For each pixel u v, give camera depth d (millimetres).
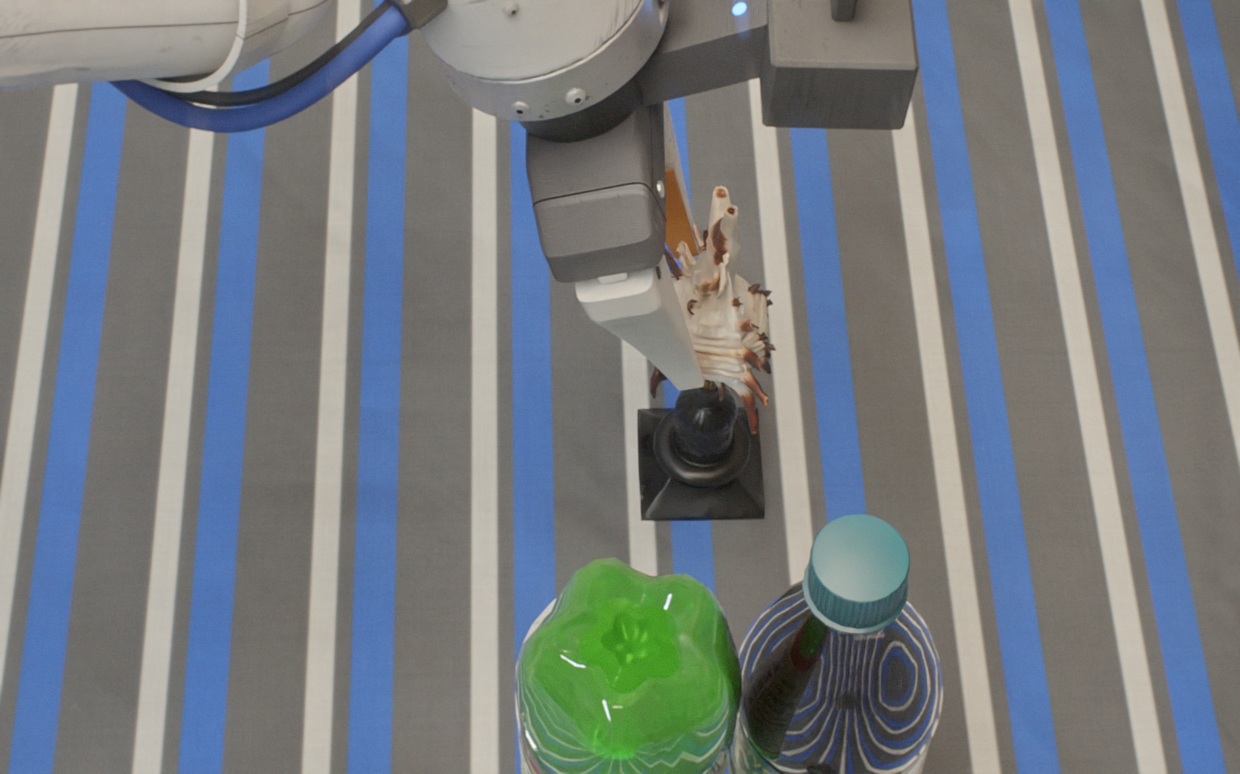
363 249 976
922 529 907
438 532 901
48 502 904
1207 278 978
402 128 1013
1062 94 1033
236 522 901
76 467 913
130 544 894
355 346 948
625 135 681
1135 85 1037
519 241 980
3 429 922
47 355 942
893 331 959
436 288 965
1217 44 1052
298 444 921
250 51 557
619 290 698
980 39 1050
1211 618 888
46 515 901
